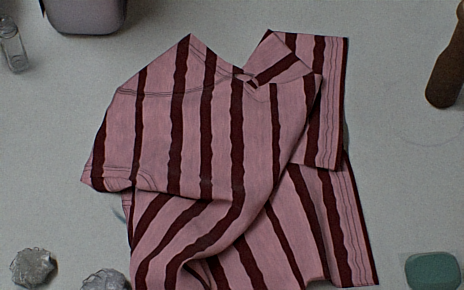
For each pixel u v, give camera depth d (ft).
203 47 3.040
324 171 2.819
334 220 2.740
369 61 3.027
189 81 2.973
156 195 2.715
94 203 2.769
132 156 2.827
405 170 2.832
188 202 2.723
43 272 2.614
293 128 2.814
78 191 2.788
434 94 2.888
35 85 2.971
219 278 2.648
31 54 3.029
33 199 2.774
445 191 2.799
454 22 3.106
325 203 2.766
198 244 2.593
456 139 2.887
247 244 2.699
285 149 2.784
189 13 3.117
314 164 2.799
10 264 2.673
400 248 2.707
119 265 2.673
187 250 2.559
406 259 2.690
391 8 3.133
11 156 2.844
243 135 2.822
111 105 2.928
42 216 2.747
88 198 2.777
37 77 2.986
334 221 2.738
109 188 2.755
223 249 2.651
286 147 2.786
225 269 2.661
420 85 2.983
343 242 2.706
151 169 2.744
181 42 3.050
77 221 2.740
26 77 2.985
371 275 2.656
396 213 2.761
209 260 2.670
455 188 2.804
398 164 2.842
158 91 2.954
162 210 2.678
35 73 2.993
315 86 2.912
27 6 3.123
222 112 2.846
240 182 2.759
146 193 2.717
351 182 2.802
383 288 2.646
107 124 2.894
